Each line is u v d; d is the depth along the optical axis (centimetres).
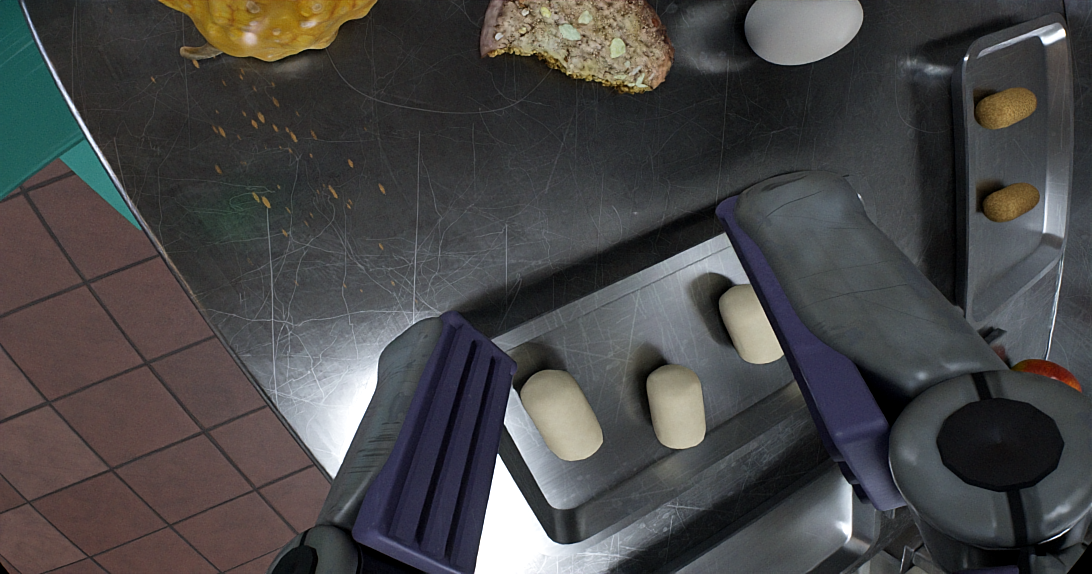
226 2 12.5
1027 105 33.8
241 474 110.3
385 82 19.9
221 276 19.5
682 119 25.8
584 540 28.9
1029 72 37.8
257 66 18.0
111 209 87.0
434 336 7.1
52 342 88.2
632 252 26.9
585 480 29.7
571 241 25.2
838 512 43.9
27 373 87.5
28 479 91.4
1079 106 42.8
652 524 34.0
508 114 22.2
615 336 27.5
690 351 30.0
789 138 29.0
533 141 23.0
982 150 37.3
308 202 20.0
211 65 17.4
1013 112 33.2
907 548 33.1
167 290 94.5
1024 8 36.2
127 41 16.1
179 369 99.2
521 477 26.7
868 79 30.4
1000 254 43.0
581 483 29.6
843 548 46.5
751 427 32.9
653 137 25.4
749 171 28.5
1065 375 46.5
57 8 14.8
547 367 26.3
